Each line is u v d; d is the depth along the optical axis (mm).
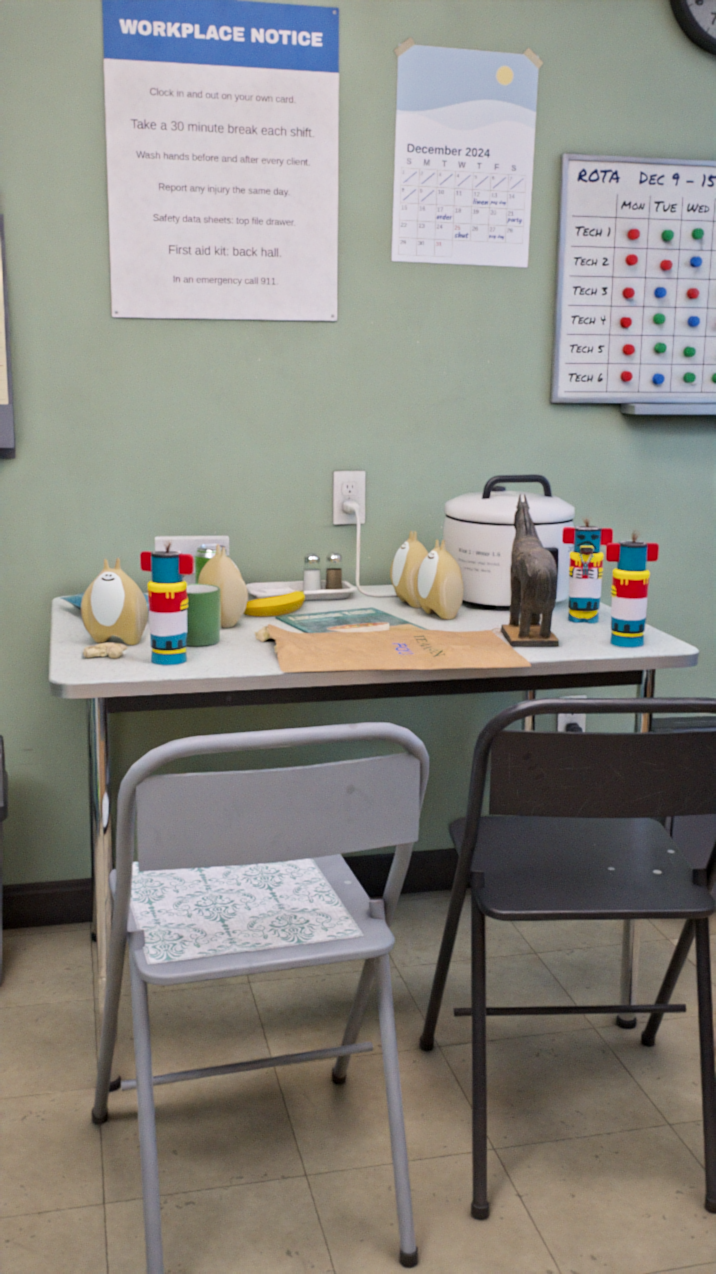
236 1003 2412
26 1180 1894
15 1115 2053
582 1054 2250
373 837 1583
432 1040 2247
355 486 2669
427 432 2687
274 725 2754
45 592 2577
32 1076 2163
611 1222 1816
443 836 2908
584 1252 1755
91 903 2738
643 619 2161
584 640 2214
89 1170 1918
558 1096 2122
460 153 2571
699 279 2737
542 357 2708
